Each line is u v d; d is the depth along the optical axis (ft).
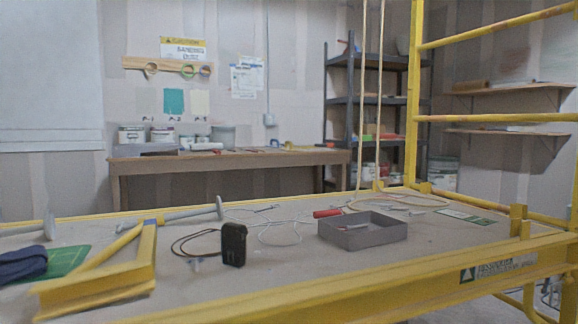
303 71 9.642
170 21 8.086
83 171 7.714
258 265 2.291
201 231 2.915
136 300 1.838
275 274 2.157
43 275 2.104
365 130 9.921
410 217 3.476
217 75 8.681
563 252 3.048
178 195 8.630
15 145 7.105
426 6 11.178
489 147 9.365
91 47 7.494
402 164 11.529
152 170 6.485
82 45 7.422
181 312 1.718
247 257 2.425
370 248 2.612
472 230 3.070
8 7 6.840
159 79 8.134
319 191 9.809
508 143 8.849
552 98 7.804
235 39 8.762
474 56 9.694
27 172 7.292
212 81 8.645
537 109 8.126
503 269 2.714
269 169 9.564
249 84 9.034
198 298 1.861
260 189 9.519
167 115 8.302
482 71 9.471
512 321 5.709
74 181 7.665
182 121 8.462
